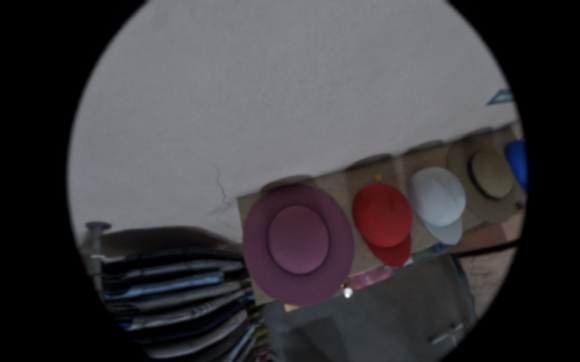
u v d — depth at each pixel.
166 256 0.647
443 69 0.358
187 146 0.364
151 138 0.318
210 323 0.634
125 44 0.180
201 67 0.240
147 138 0.315
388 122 0.489
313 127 0.423
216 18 0.194
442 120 0.558
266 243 0.580
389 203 0.547
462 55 0.330
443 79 0.386
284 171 0.574
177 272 0.657
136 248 0.864
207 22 0.195
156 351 0.491
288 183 0.663
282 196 0.644
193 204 0.602
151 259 0.626
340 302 2.063
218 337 0.645
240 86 0.284
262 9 0.200
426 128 0.577
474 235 1.767
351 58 0.291
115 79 0.210
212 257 0.880
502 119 0.691
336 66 0.298
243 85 0.284
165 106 0.273
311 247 0.501
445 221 0.577
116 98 0.232
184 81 0.249
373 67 0.317
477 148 0.728
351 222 0.619
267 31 0.224
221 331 0.688
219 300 0.759
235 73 0.263
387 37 0.270
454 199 0.554
